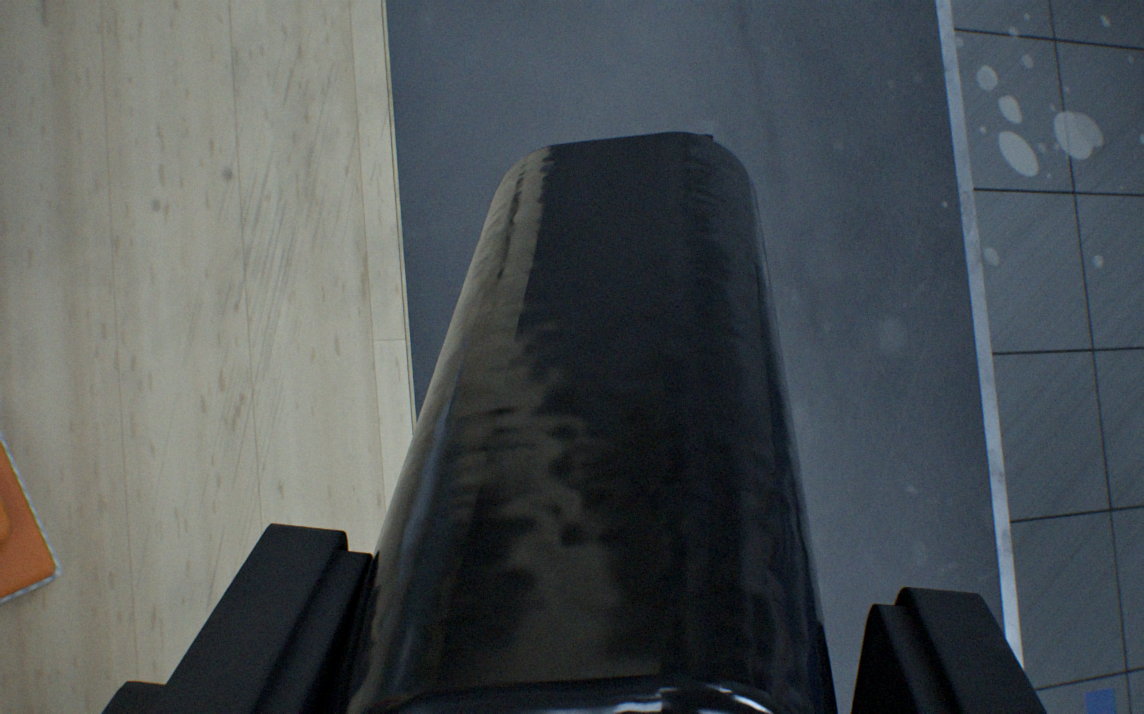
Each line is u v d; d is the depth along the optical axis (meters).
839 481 1.625
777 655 0.075
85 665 0.446
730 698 0.071
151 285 0.469
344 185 0.501
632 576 0.080
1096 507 1.791
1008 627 1.706
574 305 0.116
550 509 0.088
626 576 0.080
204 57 0.485
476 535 0.086
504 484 0.091
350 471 0.490
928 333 1.705
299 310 0.489
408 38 1.461
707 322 0.111
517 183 0.149
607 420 0.097
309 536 0.097
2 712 0.434
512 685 0.073
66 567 0.447
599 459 0.092
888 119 1.716
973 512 1.704
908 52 1.742
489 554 0.084
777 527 0.088
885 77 1.722
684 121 1.592
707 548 0.082
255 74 0.492
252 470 0.476
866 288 1.673
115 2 0.474
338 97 0.504
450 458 0.096
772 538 0.086
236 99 0.488
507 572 0.082
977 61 1.790
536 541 0.085
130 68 0.474
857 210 1.680
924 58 1.752
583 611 0.078
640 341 0.108
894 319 1.685
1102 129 1.872
